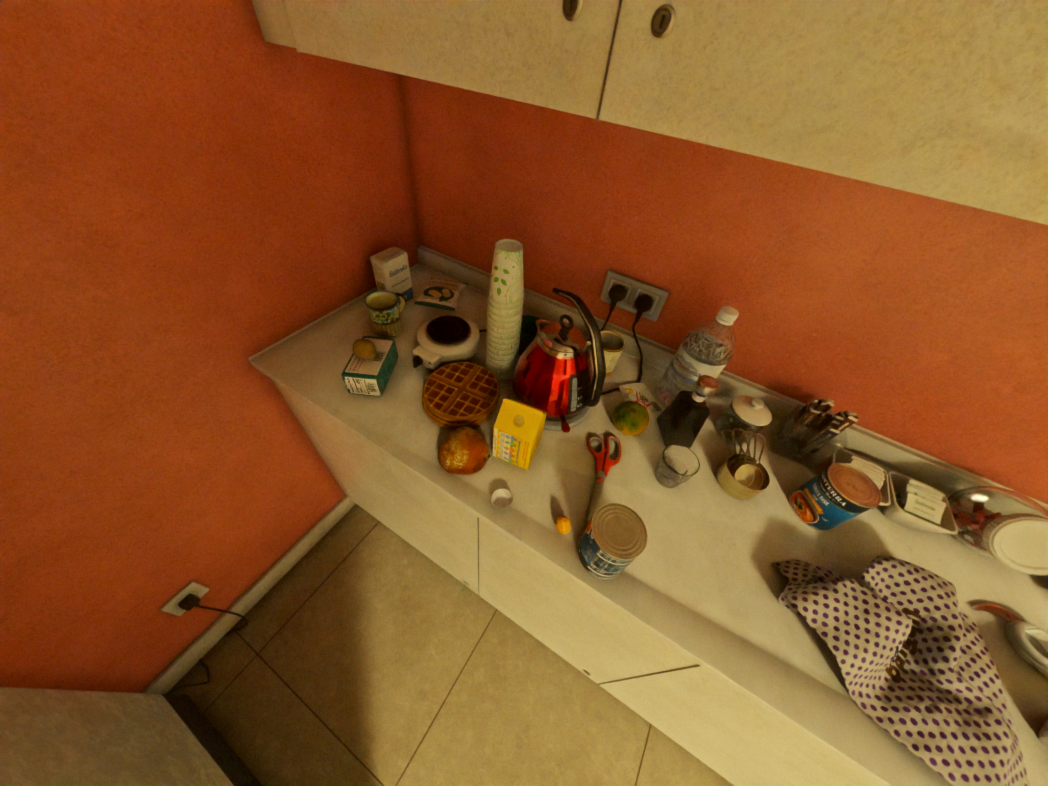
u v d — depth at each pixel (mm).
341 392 823
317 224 865
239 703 1085
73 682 841
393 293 934
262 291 823
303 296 916
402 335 974
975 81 282
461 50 467
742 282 753
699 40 349
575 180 806
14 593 672
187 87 578
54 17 451
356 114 829
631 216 790
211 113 617
